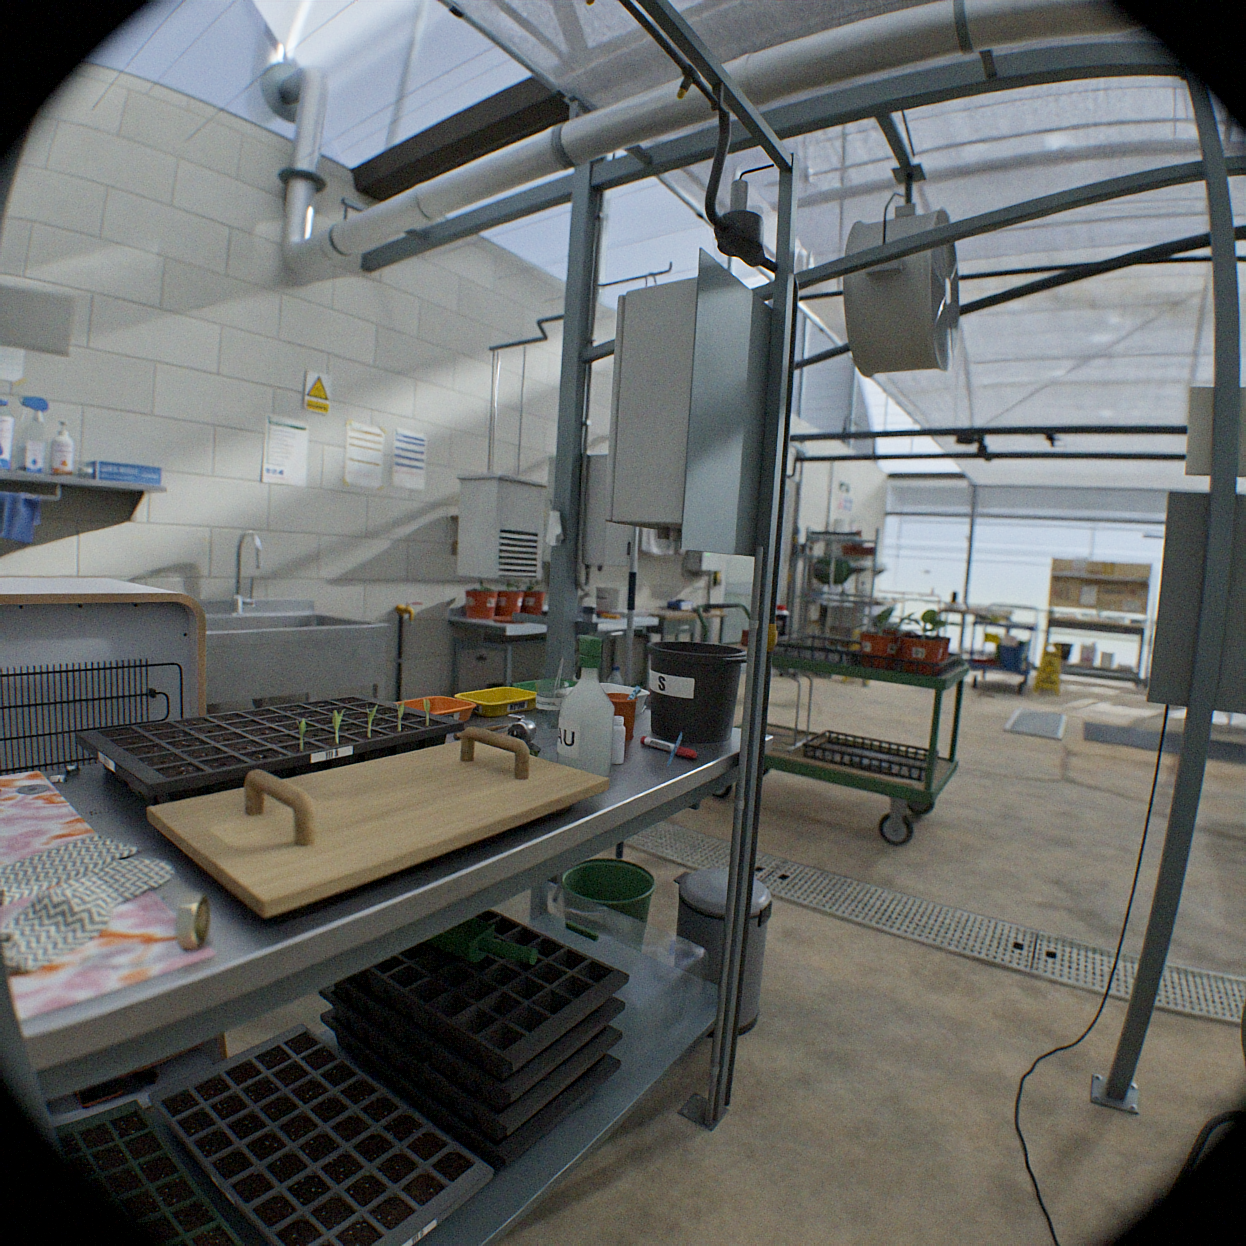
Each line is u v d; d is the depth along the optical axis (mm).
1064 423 6007
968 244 2970
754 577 1308
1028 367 4603
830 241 3091
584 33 1838
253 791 777
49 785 877
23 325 382
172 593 1250
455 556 3833
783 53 1440
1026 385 5032
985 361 4593
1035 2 1124
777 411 1291
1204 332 3500
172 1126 939
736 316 1173
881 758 3427
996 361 4566
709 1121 1405
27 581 1294
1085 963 2088
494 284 3855
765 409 1305
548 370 4304
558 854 957
